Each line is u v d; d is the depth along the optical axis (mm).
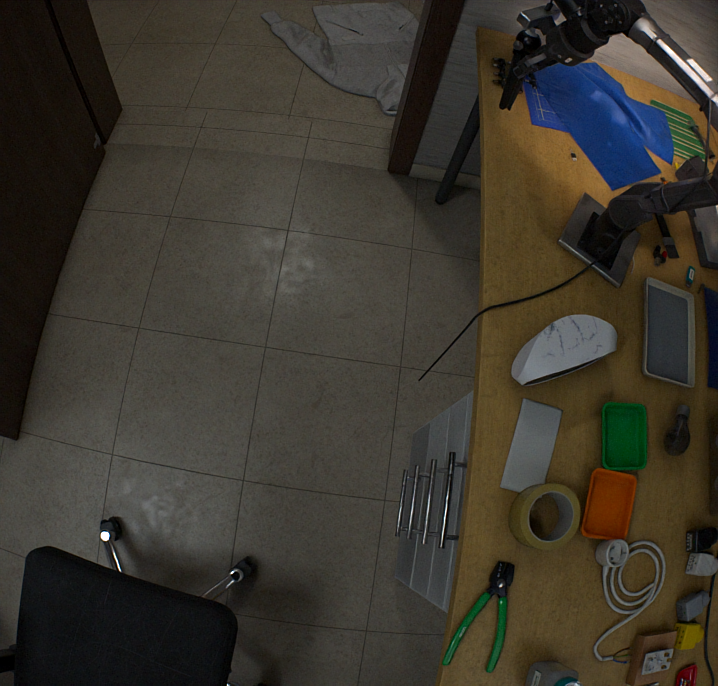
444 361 1635
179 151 1798
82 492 1423
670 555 767
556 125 1022
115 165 1765
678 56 537
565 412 834
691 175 972
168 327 1599
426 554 1084
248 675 1302
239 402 1549
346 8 2093
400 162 1761
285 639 1348
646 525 782
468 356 1646
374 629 1376
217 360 1581
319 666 1329
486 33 1106
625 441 824
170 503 1443
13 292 1333
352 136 1867
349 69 1953
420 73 1342
